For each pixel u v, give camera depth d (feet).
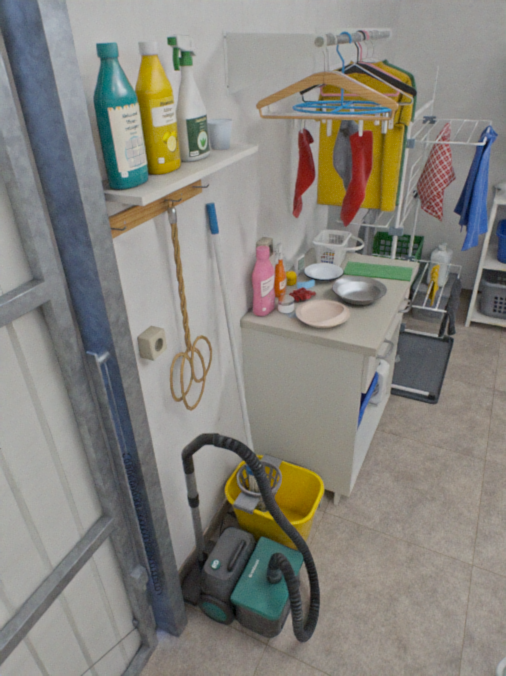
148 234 4.262
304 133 5.211
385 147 6.041
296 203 5.618
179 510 5.911
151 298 4.497
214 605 5.704
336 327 6.054
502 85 10.096
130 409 3.944
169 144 3.649
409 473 7.788
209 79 4.599
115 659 5.169
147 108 3.441
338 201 6.640
